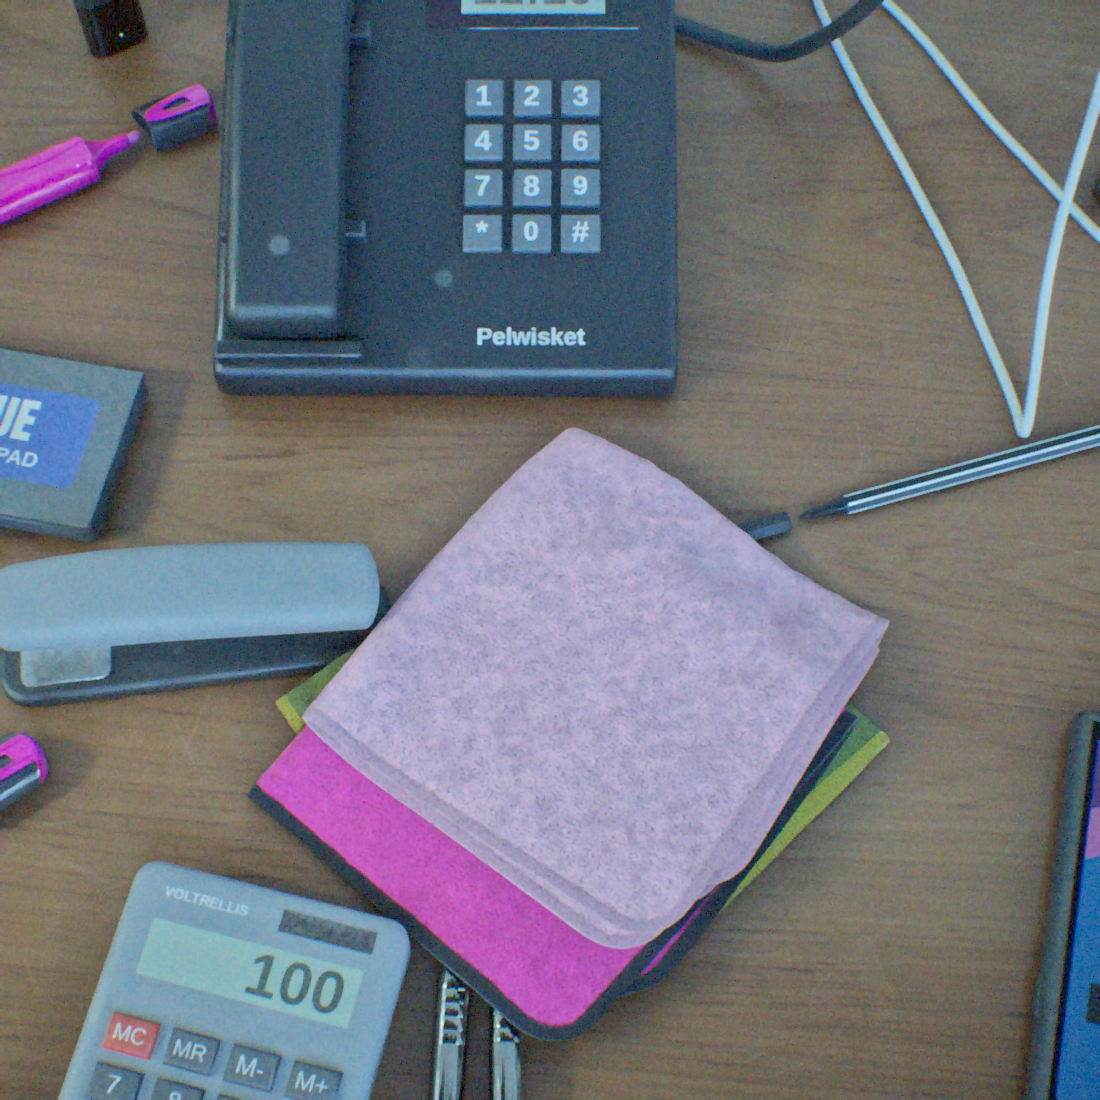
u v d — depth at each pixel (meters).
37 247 0.763
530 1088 0.600
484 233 0.717
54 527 0.688
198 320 0.745
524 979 0.599
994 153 0.785
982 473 0.704
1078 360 0.734
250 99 0.691
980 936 0.624
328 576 0.639
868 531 0.698
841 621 0.666
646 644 0.650
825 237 0.764
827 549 0.694
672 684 0.643
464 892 0.616
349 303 0.716
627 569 0.661
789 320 0.744
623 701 0.640
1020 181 0.777
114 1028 0.591
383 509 0.703
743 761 0.629
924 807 0.646
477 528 0.671
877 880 0.633
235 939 0.605
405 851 0.626
